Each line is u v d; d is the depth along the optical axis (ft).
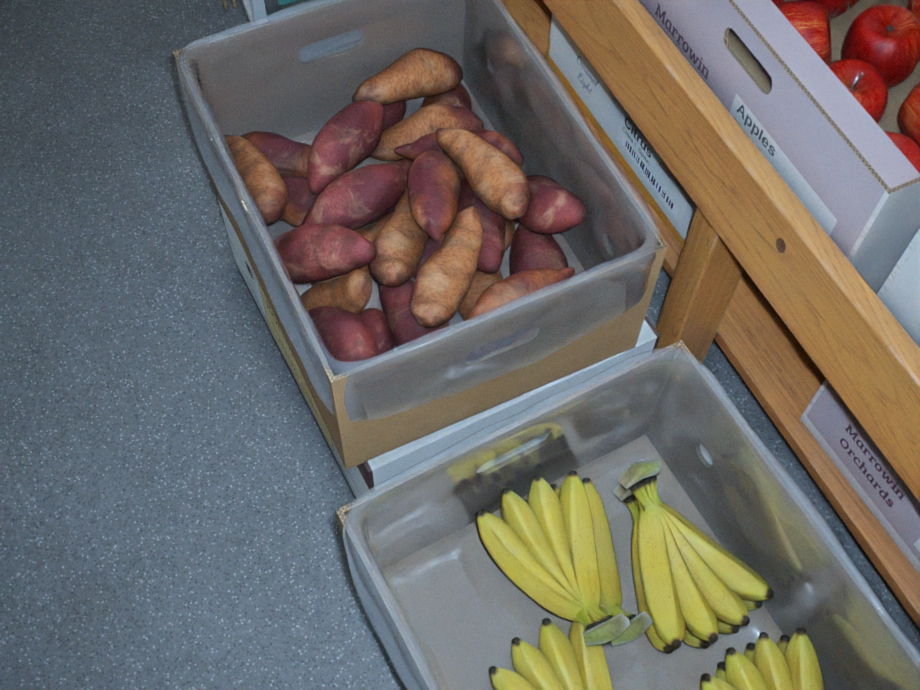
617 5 3.756
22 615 4.658
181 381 5.227
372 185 4.346
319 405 4.181
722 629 3.704
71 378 5.221
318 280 4.242
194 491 4.953
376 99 4.661
